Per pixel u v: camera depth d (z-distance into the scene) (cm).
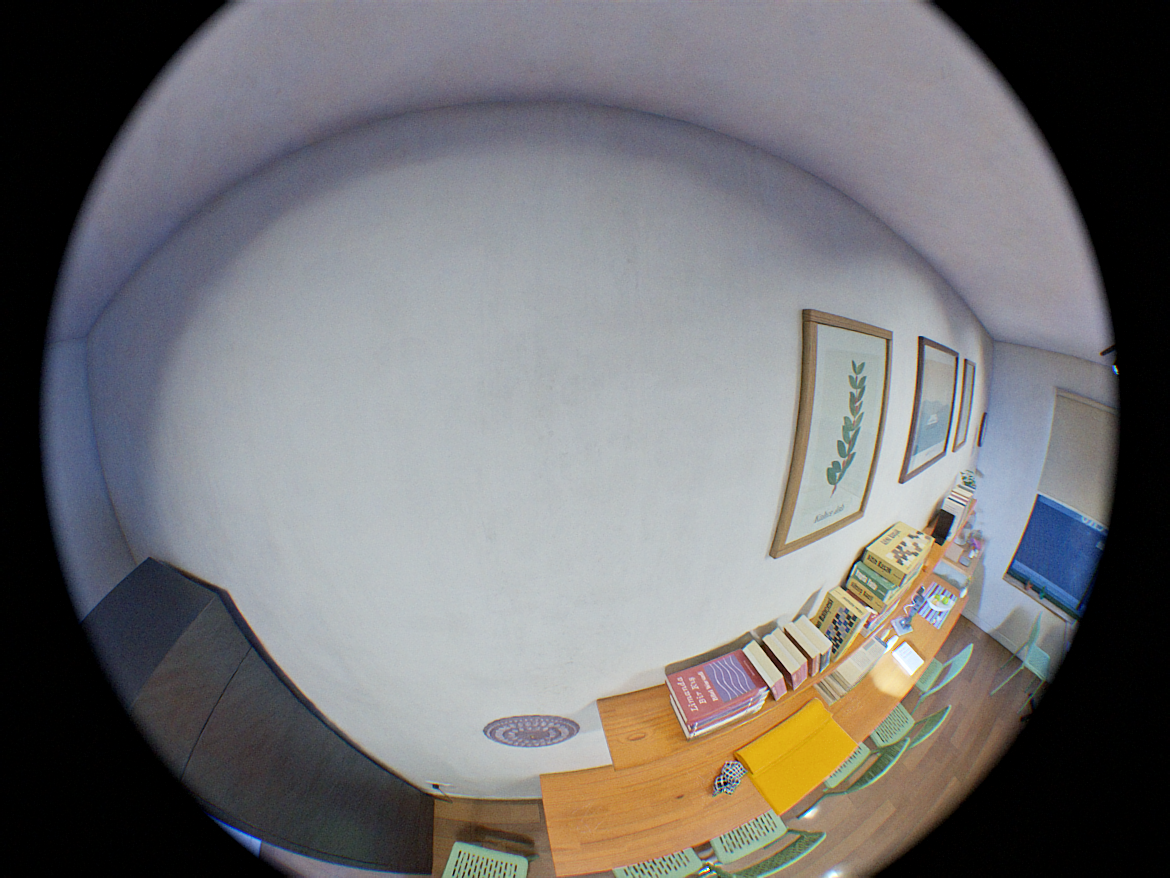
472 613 47.5
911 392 60.7
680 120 35.3
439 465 41.2
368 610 44.1
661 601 54.2
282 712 32.0
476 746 61.3
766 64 17.3
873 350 51.3
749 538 54.9
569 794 64.1
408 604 45.1
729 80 22.9
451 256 35.6
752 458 50.4
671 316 42.4
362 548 41.5
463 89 26.2
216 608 28.8
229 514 34.4
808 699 87.2
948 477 91.0
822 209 42.9
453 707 54.1
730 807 44.9
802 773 47.2
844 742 51.3
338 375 35.7
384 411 38.2
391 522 41.5
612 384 43.1
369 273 33.7
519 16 14.2
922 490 78.4
